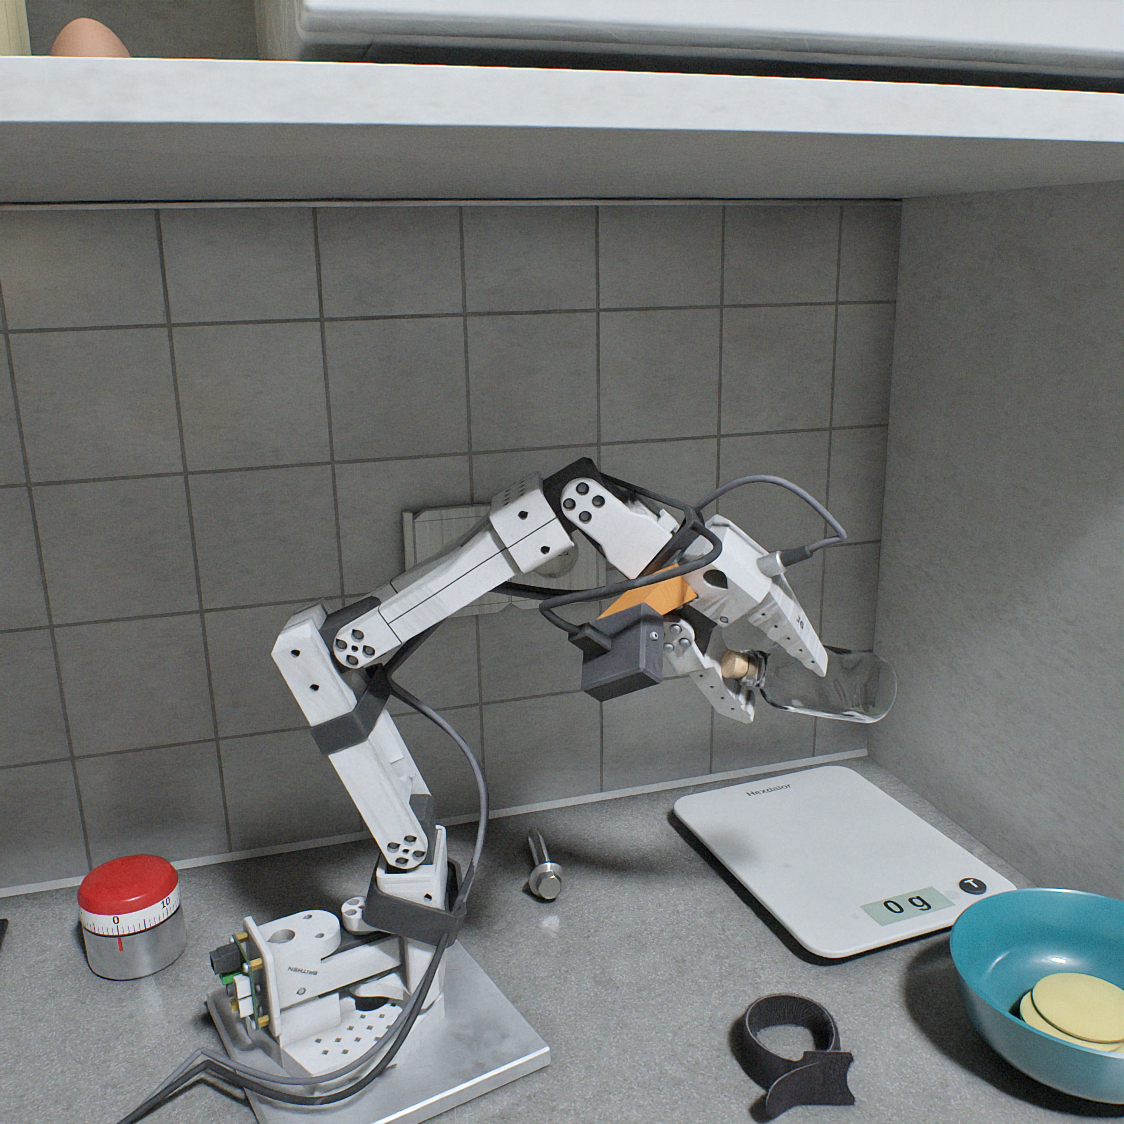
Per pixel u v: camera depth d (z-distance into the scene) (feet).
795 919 2.298
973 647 2.652
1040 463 2.363
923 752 2.901
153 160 1.380
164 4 2.118
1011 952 2.131
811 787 2.866
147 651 2.481
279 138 1.168
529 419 2.607
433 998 1.943
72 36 1.617
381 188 2.049
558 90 1.118
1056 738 2.397
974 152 1.459
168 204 2.246
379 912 1.866
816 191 2.384
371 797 1.814
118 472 2.359
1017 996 2.071
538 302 2.538
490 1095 1.903
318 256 2.365
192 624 2.495
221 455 2.415
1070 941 2.132
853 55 1.326
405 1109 1.817
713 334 2.690
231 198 2.259
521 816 2.862
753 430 2.793
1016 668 2.505
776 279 2.701
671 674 2.912
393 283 2.428
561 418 2.630
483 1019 2.033
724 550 1.711
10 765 2.455
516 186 2.068
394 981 1.982
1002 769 2.588
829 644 3.040
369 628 1.730
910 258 2.742
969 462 2.599
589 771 2.916
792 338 2.757
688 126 1.168
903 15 1.224
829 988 2.167
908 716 2.954
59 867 2.552
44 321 2.237
